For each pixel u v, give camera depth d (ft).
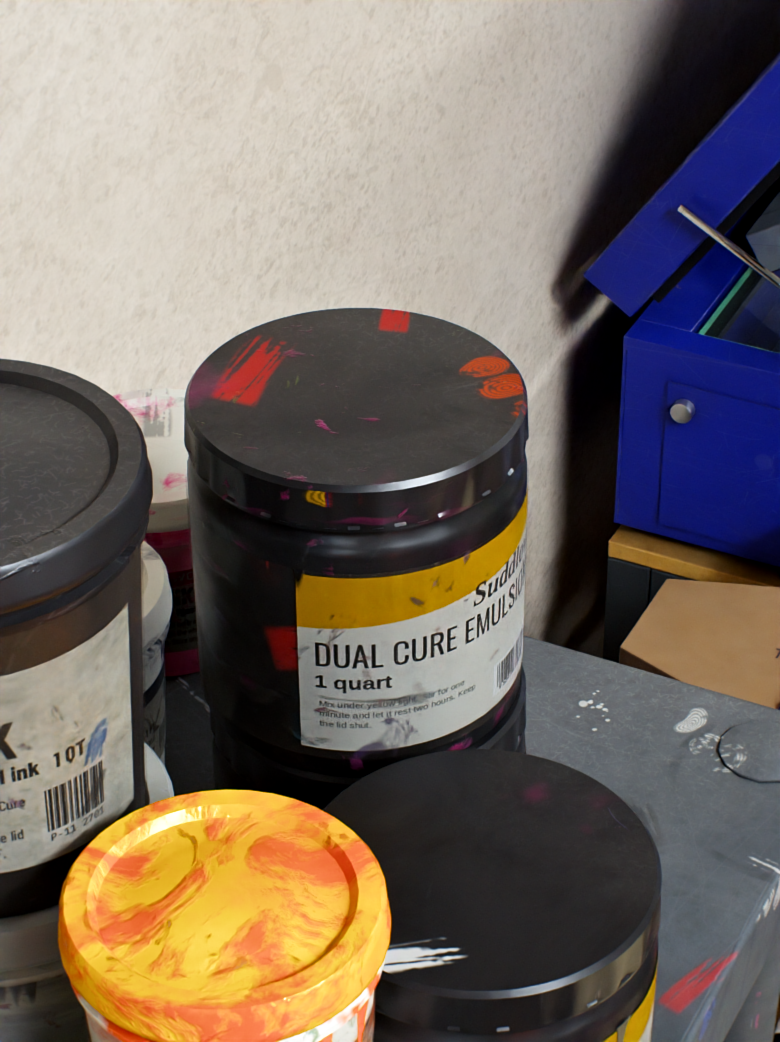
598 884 2.614
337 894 2.301
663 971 3.085
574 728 3.477
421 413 2.780
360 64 5.058
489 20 5.614
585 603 7.440
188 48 4.396
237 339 2.916
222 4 4.466
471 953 2.532
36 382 2.417
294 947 2.244
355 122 5.109
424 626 2.783
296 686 2.832
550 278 6.425
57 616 2.231
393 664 2.800
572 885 2.613
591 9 6.193
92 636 2.281
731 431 6.285
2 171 3.954
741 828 3.301
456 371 2.853
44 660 2.249
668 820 3.317
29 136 3.999
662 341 6.270
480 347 2.896
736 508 6.406
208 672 2.954
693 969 3.086
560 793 2.734
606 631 6.798
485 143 5.783
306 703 2.840
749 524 6.413
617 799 2.725
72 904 2.278
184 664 3.569
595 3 6.208
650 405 6.369
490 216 5.930
